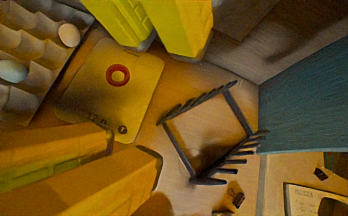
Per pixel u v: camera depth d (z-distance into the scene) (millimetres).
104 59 341
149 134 335
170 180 316
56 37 313
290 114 328
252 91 458
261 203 364
